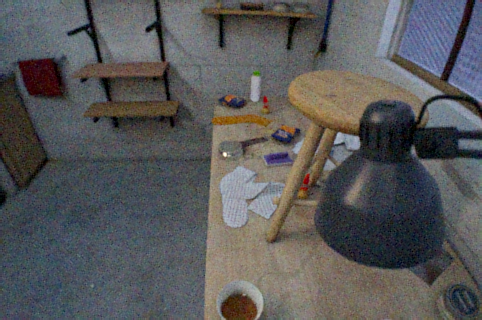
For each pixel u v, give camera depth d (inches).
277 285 24.68
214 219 31.01
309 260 27.02
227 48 72.93
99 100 79.13
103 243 65.01
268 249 27.96
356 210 11.95
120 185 82.99
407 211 10.99
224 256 27.06
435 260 26.91
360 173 12.31
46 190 79.05
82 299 52.70
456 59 31.72
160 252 64.09
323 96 19.80
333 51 63.87
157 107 73.99
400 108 10.94
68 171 87.24
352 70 54.61
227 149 41.04
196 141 91.37
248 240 28.80
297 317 22.23
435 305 22.75
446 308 21.25
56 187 80.47
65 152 89.79
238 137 46.31
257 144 44.70
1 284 52.03
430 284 24.57
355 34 52.39
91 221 70.48
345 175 13.06
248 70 77.29
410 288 24.37
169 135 89.04
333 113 17.48
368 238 11.70
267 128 49.37
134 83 76.91
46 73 68.81
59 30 65.21
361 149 12.63
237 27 69.66
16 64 66.16
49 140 86.15
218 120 50.80
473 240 25.95
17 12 60.17
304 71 78.71
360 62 51.10
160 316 51.52
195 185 84.55
